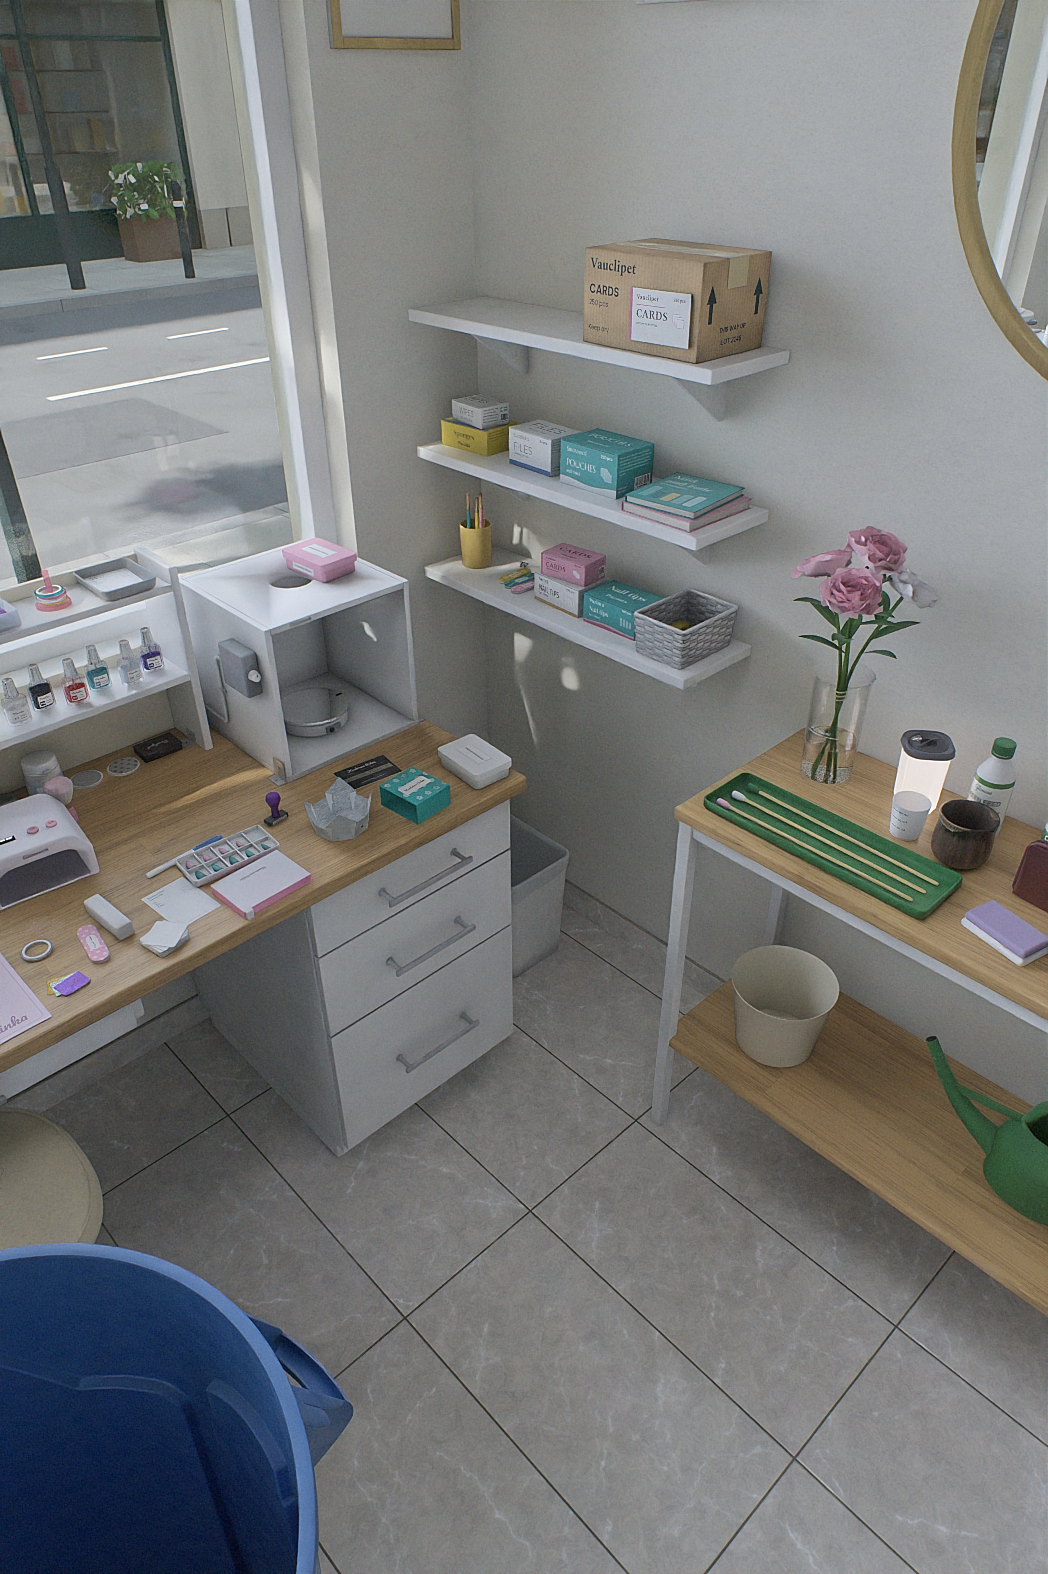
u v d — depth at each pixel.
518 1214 2.005
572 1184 2.058
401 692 2.018
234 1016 2.223
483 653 2.583
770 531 1.833
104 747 1.949
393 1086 2.034
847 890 1.552
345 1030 1.860
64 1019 1.405
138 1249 1.951
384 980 1.878
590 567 2.029
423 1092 2.115
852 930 2.061
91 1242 1.420
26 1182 1.464
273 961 1.899
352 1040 1.886
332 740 1.971
